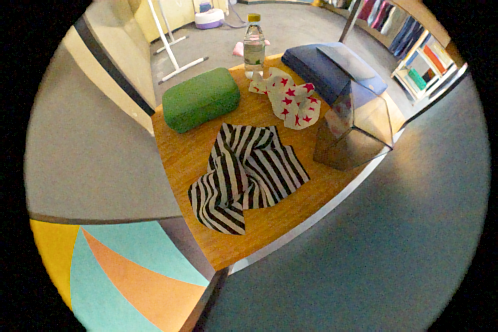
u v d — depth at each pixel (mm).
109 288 62
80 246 55
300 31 891
